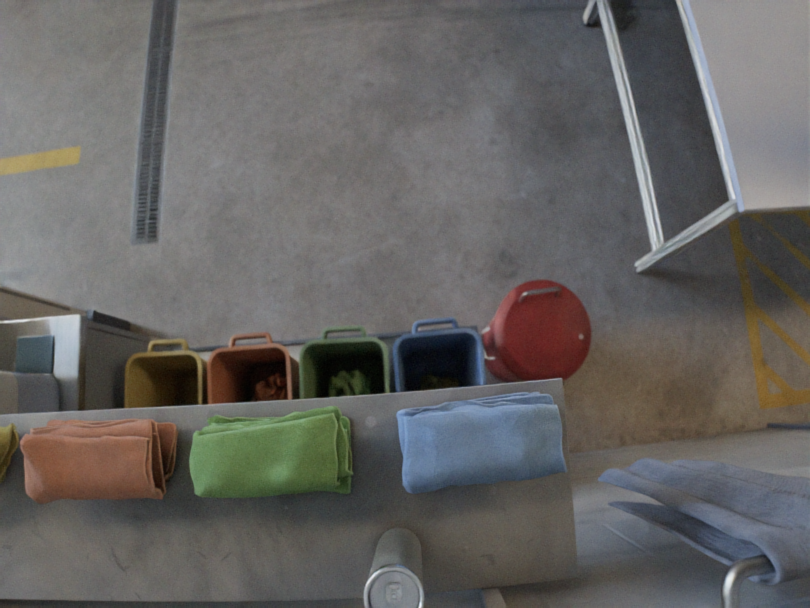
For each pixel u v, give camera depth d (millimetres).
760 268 1968
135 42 2190
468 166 2052
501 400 567
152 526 586
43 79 2167
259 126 2096
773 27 1332
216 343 1937
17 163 2091
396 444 602
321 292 1967
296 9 2203
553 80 2122
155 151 2091
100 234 2023
